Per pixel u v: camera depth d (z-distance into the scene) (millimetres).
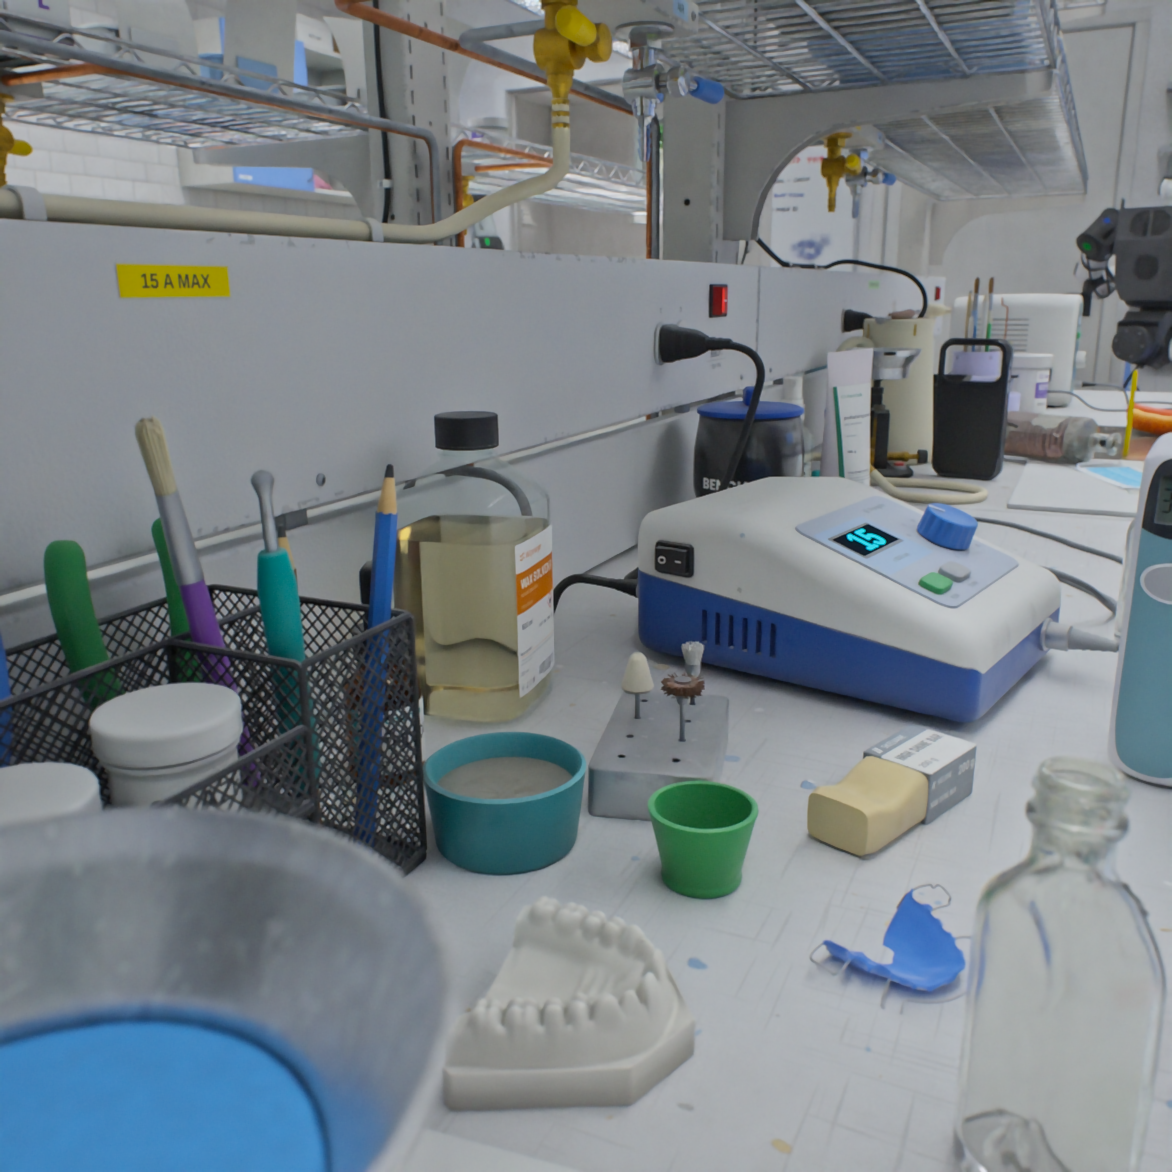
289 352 462
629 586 642
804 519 576
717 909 368
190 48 1069
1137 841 409
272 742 317
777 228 4947
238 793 320
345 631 538
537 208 9163
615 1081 277
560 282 683
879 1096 282
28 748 352
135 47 902
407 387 544
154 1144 108
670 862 374
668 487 932
